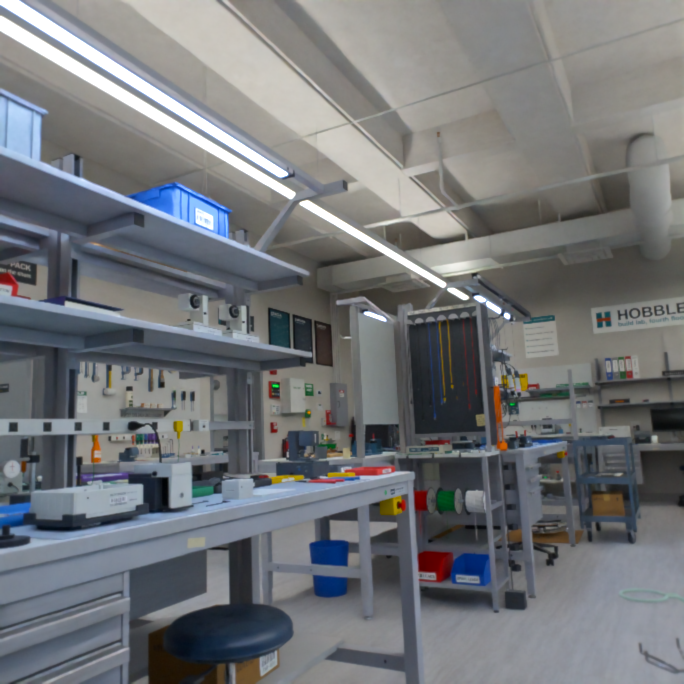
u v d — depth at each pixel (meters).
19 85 4.520
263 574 3.816
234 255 2.206
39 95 4.660
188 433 6.515
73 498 1.044
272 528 1.440
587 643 2.941
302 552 5.547
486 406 3.782
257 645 1.507
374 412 3.885
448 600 3.784
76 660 0.959
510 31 4.142
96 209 1.720
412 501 2.202
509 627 3.225
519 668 2.672
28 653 0.891
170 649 1.534
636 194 6.483
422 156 6.181
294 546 5.867
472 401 4.022
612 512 5.375
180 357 2.133
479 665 2.725
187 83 5.224
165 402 6.237
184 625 1.598
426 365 4.204
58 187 1.563
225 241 2.062
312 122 5.234
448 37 4.760
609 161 7.141
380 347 4.078
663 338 8.291
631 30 4.770
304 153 6.611
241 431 2.554
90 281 5.601
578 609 3.487
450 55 4.990
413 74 5.234
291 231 7.993
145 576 2.265
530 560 3.779
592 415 8.589
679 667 2.609
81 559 0.979
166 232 1.934
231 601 2.487
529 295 9.216
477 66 4.526
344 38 4.719
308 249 8.796
